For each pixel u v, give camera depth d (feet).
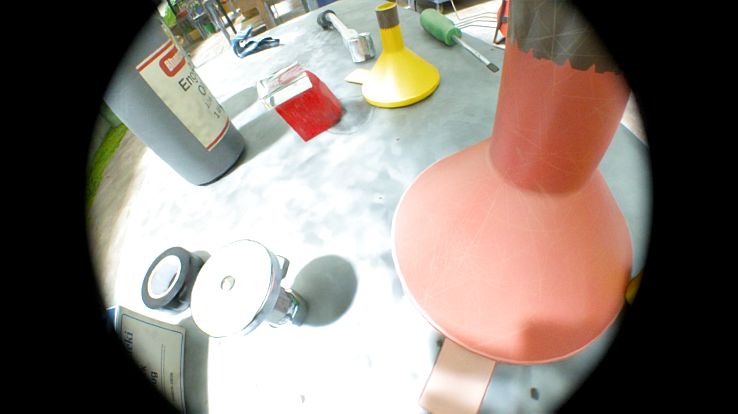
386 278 0.520
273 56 1.541
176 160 0.766
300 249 0.617
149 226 0.841
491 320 0.356
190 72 0.707
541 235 0.297
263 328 0.519
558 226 0.289
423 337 0.438
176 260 0.641
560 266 0.301
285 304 0.451
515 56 0.206
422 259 0.436
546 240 0.297
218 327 0.328
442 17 1.027
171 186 0.954
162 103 0.636
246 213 0.742
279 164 0.840
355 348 0.455
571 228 0.287
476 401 0.345
